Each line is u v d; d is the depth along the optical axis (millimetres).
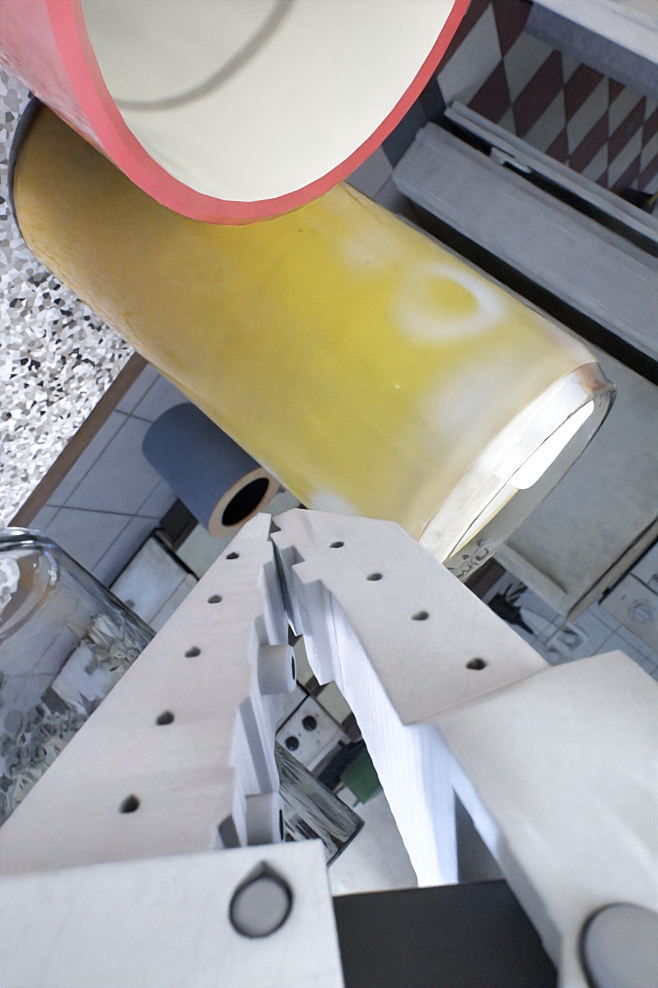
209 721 72
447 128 1962
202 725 71
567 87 2296
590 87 2409
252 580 93
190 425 1853
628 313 1658
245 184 120
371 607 84
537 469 150
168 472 1853
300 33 134
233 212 113
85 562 2092
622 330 1685
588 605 1688
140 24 142
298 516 107
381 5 127
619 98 2628
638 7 754
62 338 236
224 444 1824
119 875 52
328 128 129
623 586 1797
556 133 2449
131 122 119
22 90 177
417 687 71
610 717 54
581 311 1766
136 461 1937
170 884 51
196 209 107
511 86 2057
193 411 1896
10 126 181
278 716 96
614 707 54
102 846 61
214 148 125
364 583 88
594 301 1694
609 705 55
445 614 81
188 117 129
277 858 51
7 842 62
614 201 1721
